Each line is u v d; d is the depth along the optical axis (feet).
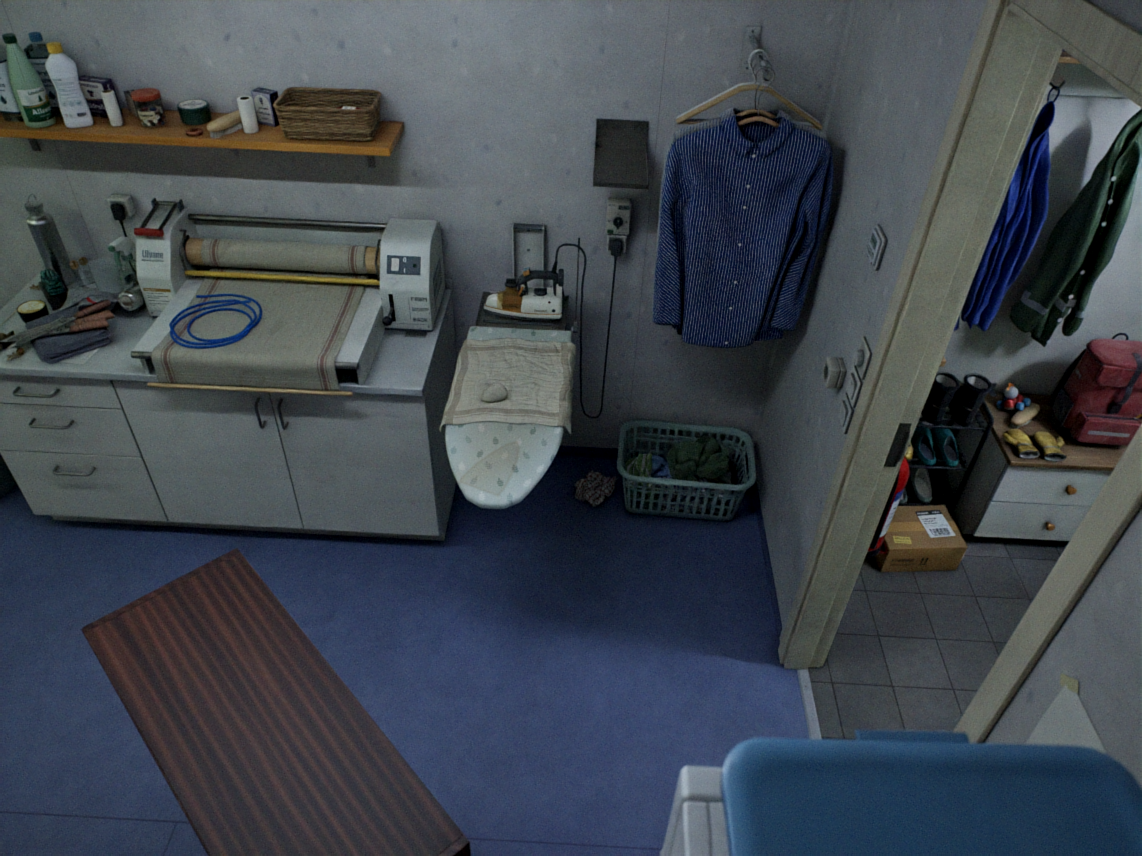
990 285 9.061
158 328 8.620
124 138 8.306
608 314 10.241
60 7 8.220
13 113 8.373
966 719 4.881
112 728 8.441
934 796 1.818
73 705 8.618
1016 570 10.442
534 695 8.886
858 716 8.826
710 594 9.992
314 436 9.142
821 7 7.943
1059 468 9.731
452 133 8.871
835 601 8.517
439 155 9.032
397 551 10.337
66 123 8.334
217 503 9.890
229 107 8.789
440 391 9.648
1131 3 3.762
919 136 6.162
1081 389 9.647
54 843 7.579
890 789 1.827
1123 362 9.249
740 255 8.497
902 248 6.383
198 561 10.111
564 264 9.823
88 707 8.607
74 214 9.664
